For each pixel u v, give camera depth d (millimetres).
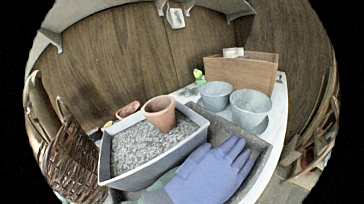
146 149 146
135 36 346
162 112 137
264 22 436
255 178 78
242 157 126
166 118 151
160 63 472
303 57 256
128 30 315
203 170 116
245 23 604
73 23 113
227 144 148
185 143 128
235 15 544
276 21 328
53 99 149
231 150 141
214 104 294
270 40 491
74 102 250
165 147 147
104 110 368
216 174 109
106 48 289
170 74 530
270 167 104
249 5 341
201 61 631
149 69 450
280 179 320
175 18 379
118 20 264
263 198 268
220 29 634
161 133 181
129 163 124
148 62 434
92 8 129
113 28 269
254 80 246
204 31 554
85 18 153
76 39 171
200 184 98
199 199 80
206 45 608
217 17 570
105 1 142
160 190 92
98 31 231
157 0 299
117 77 367
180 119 199
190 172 114
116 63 343
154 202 73
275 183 325
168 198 81
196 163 125
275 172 431
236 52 338
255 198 64
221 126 228
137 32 343
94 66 281
